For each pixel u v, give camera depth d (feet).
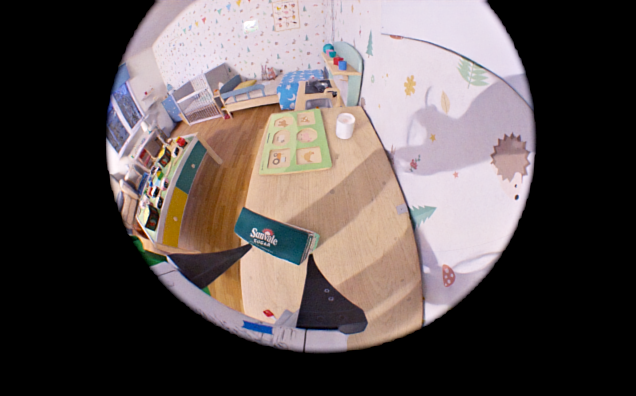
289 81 5.200
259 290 0.374
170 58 3.358
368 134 1.445
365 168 1.133
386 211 0.827
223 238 1.971
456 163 0.420
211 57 4.870
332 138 1.425
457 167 0.410
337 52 2.722
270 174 1.111
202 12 2.427
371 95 1.545
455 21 0.173
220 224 2.237
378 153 1.244
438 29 0.307
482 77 0.188
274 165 1.184
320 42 5.588
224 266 0.164
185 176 1.970
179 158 2.022
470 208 0.260
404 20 0.524
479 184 0.242
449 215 0.396
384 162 1.161
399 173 1.045
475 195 0.252
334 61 1.901
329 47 2.729
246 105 5.285
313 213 0.873
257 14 3.862
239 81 6.224
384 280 0.424
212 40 4.106
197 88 5.907
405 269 0.443
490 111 0.187
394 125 1.104
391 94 1.076
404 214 0.778
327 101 2.983
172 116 5.616
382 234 0.701
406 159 0.937
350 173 1.109
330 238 0.728
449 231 0.349
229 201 2.775
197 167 2.500
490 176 0.182
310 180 1.080
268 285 0.425
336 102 2.846
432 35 0.371
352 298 0.355
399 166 1.048
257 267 0.525
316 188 1.025
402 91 0.894
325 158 1.203
